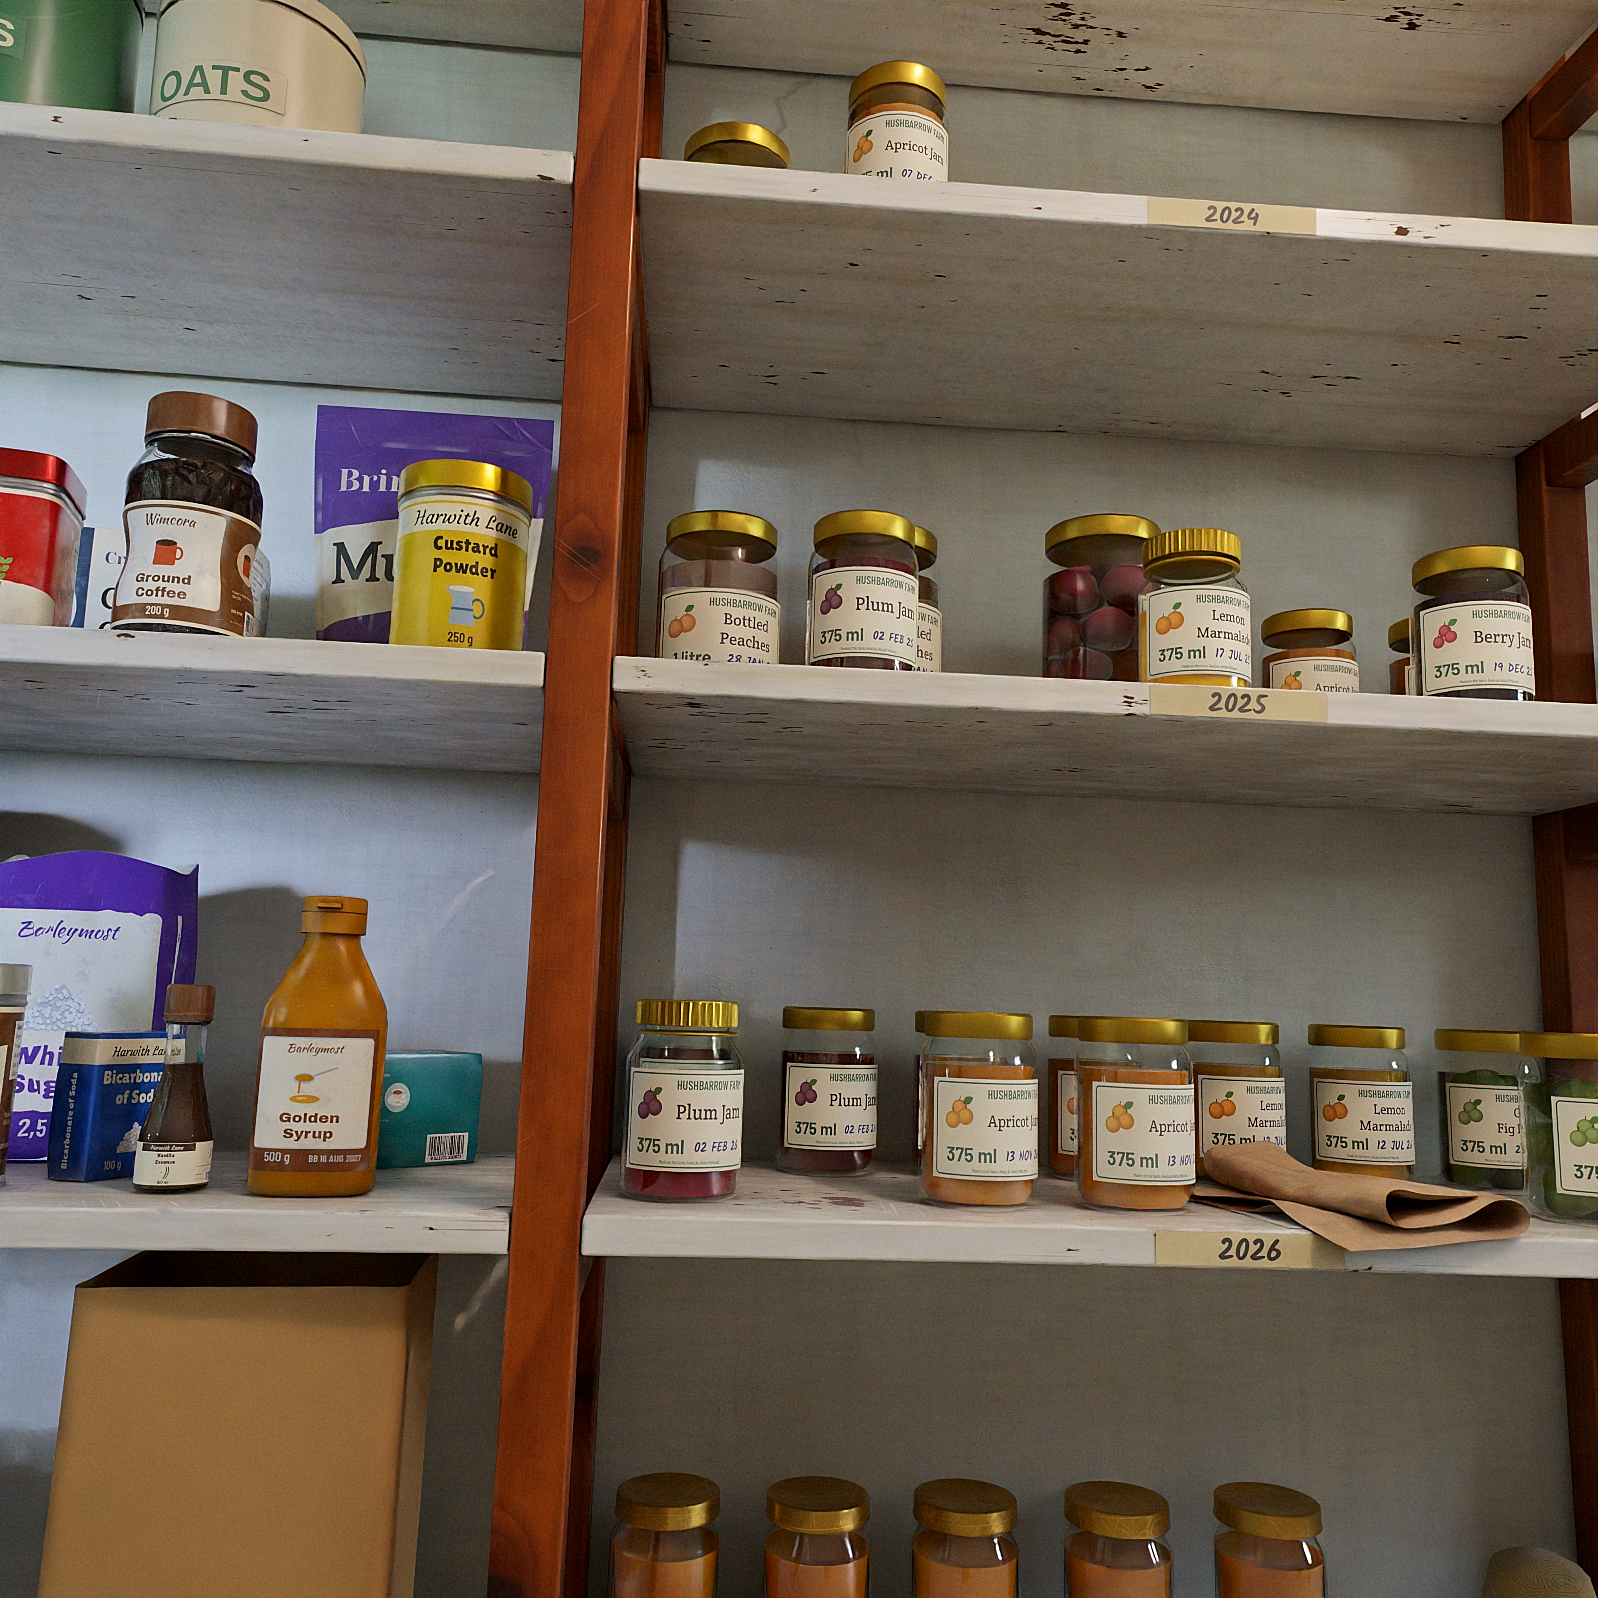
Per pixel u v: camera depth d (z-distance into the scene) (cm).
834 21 116.2
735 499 117.1
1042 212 87.7
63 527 85.4
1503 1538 109.3
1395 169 126.9
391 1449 76.7
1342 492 121.7
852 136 94.7
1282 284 94.6
